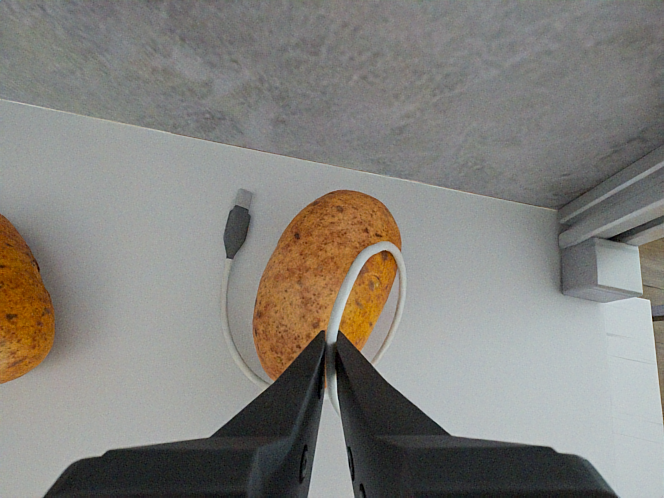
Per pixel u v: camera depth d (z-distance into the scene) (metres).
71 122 0.228
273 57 0.151
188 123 0.213
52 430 0.168
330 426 0.173
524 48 0.123
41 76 0.199
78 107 0.222
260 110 0.187
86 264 0.196
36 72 0.197
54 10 0.151
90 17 0.151
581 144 0.162
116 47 0.165
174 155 0.222
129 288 0.193
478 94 0.147
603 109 0.141
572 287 0.191
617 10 0.106
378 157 0.206
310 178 0.220
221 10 0.134
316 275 0.140
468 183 0.212
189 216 0.208
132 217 0.207
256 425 0.069
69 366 0.178
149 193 0.213
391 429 0.067
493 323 0.193
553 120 0.152
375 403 0.076
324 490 0.164
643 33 0.111
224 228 0.207
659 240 1.193
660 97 0.130
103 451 0.166
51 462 0.164
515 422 0.177
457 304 0.196
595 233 0.182
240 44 0.148
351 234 0.148
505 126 0.161
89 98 0.210
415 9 0.118
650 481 0.172
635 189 0.168
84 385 0.175
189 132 0.223
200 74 0.170
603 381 0.185
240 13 0.134
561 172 0.184
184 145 0.225
